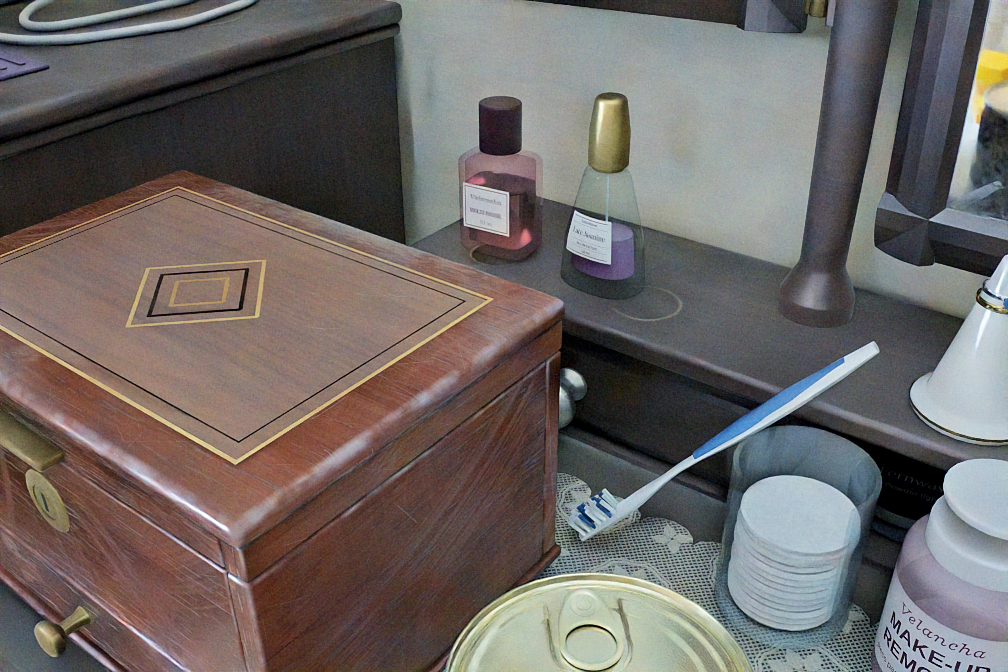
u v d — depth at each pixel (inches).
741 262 25.25
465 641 13.30
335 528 14.31
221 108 25.52
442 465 16.14
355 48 28.72
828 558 18.02
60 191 22.54
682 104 25.90
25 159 21.61
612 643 13.27
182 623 15.08
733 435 19.38
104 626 17.43
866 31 19.29
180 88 24.02
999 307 17.93
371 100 29.93
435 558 16.86
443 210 32.84
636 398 23.15
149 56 24.11
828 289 22.14
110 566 15.96
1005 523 15.36
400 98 31.92
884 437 19.22
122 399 14.87
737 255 25.60
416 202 33.45
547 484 19.48
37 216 22.26
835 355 21.40
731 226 26.53
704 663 12.97
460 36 29.40
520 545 19.34
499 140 24.02
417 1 29.83
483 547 18.13
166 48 24.74
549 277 24.57
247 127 26.41
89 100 21.92
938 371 19.27
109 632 17.40
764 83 24.29
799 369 20.93
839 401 19.90
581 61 27.23
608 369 23.30
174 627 15.36
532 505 19.23
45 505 16.49
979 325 18.30
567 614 13.60
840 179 20.93
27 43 25.10
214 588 13.79
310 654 14.75
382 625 16.14
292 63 26.58
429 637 17.53
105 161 23.26
